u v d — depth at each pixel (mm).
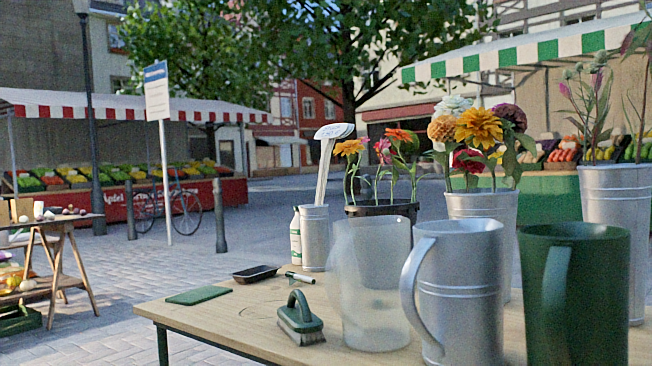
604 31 4883
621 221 901
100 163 12084
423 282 782
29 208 3442
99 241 7705
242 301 1235
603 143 6130
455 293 745
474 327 745
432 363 782
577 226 766
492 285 748
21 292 3453
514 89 8893
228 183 11826
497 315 760
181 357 2832
